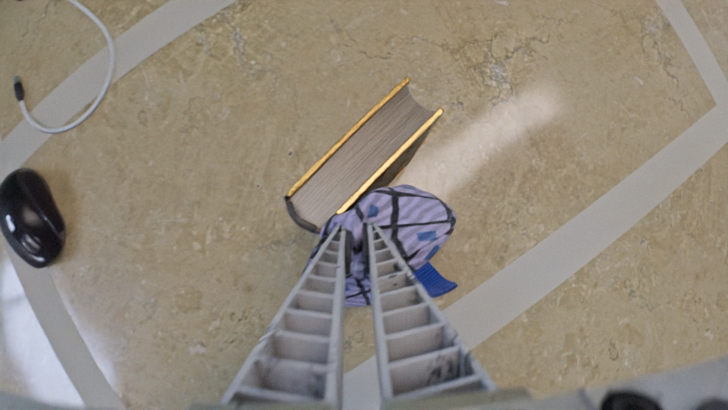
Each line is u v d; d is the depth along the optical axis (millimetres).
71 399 262
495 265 320
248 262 293
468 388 72
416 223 169
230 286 290
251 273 293
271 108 299
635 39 351
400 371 76
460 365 82
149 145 283
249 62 297
